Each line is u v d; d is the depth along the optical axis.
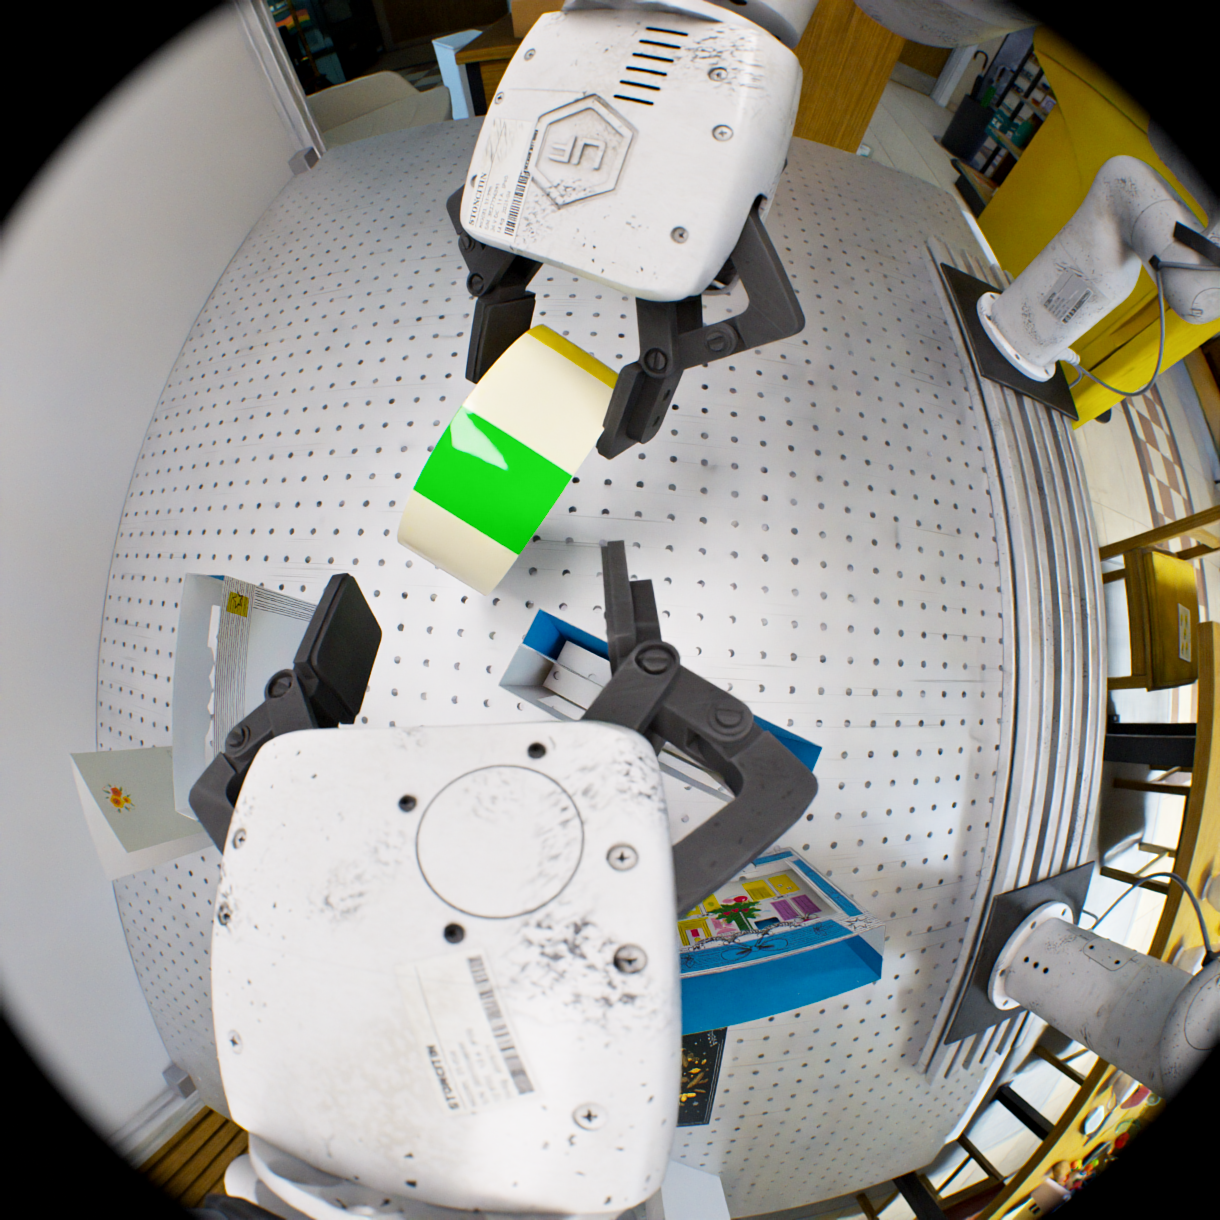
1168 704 1.144
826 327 0.414
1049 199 0.500
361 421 0.387
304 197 0.442
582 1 0.055
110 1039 0.178
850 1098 0.306
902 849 0.349
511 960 0.063
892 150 1.526
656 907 0.071
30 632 0.235
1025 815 0.314
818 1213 0.804
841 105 0.519
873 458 0.394
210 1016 0.293
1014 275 0.760
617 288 0.128
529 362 0.166
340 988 0.056
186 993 0.295
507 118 0.097
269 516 0.373
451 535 0.182
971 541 0.387
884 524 0.386
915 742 0.362
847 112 0.533
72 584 0.299
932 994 0.326
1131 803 1.086
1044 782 0.318
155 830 0.232
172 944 0.305
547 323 0.404
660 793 0.089
